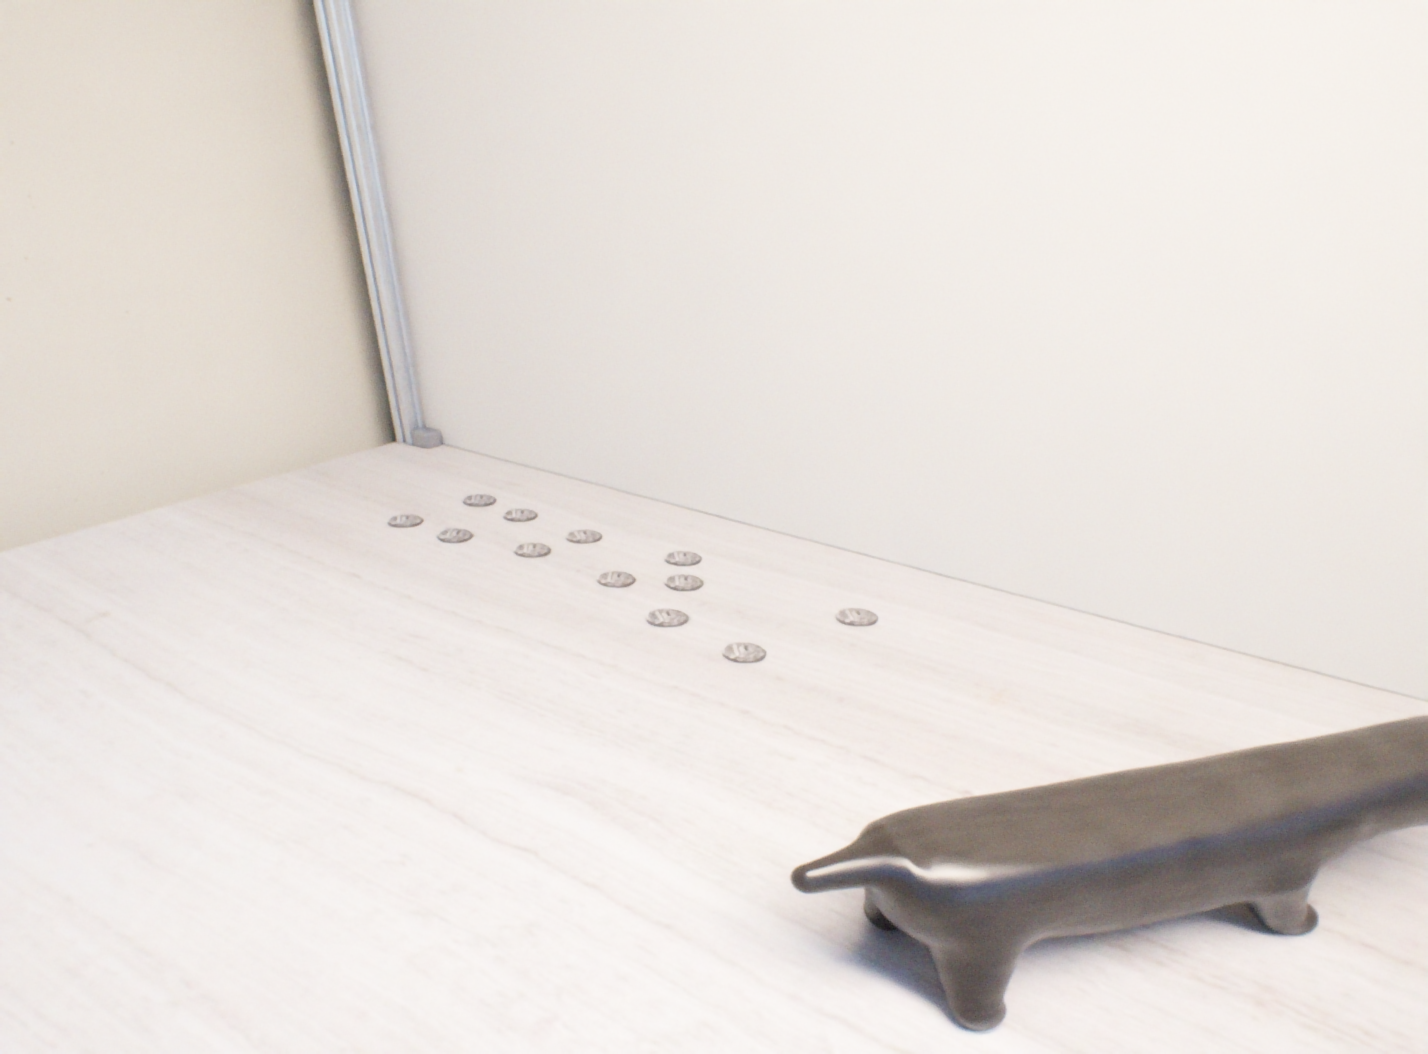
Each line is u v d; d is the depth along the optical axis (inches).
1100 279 24.88
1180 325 24.39
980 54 24.14
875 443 30.27
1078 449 27.04
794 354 30.40
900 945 18.36
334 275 39.39
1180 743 23.69
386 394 42.90
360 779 22.39
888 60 25.30
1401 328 22.14
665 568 31.45
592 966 17.92
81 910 19.12
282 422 40.01
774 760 22.99
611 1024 16.89
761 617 28.76
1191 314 24.16
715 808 21.55
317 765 22.82
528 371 36.72
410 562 31.74
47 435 34.27
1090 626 28.41
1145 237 23.96
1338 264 22.22
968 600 29.71
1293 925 18.30
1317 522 24.74
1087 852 16.37
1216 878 16.97
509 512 34.93
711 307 31.24
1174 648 27.41
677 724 24.19
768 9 26.33
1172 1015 17.15
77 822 21.22
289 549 32.52
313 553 32.28
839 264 28.34
